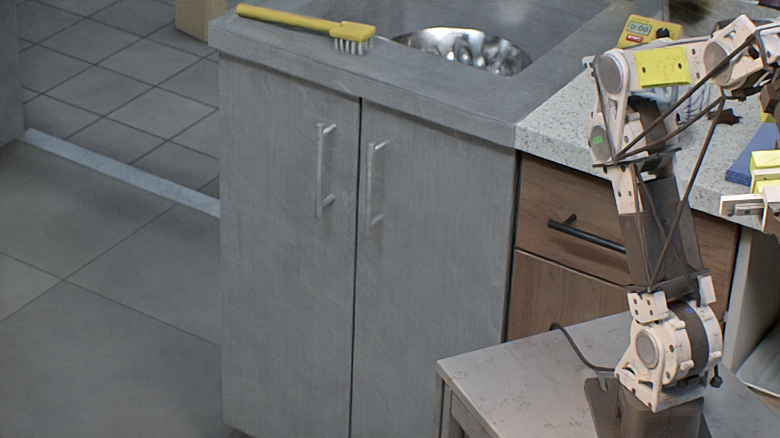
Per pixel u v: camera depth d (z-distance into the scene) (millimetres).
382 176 2868
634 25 2873
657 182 1985
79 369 3625
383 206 2894
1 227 4061
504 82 2782
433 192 2825
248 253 3107
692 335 1981
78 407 3521
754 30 1725
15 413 3498
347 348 3072
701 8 2877
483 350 2243
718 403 2168
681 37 2925
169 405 3536
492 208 2773
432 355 2970
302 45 2865
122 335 3728
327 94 2860
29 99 4574
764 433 2122
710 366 2011
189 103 4587
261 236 3073
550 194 2702
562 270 2749
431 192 2827
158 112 4541
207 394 3571
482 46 3168
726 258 2578
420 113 2747
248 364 3225
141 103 4578
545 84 2781
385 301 2978
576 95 2741
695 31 2905
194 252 4003
